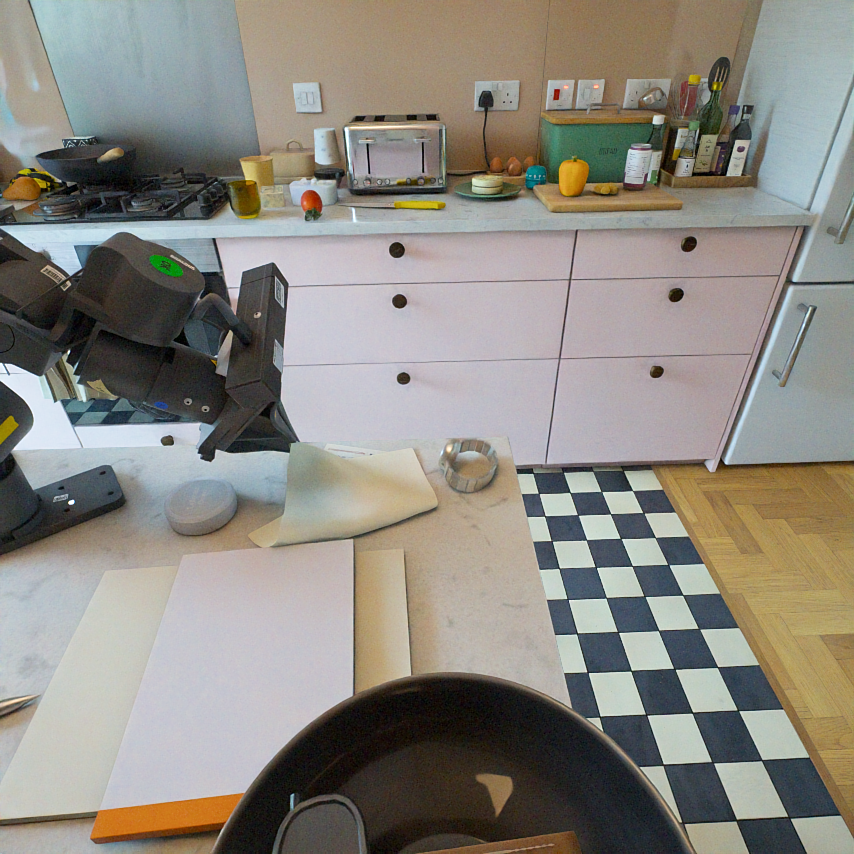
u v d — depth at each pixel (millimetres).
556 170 1718
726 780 1140
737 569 1596
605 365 1688
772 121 1609
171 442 1773
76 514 525
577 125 1641
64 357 1504
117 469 597
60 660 411
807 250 1489
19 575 478
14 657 413
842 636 1410
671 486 1896
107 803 317
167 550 500
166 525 526
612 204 1444
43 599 457
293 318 1570
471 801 314
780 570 1590
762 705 1268
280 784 289
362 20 1668
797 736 1210
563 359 1672
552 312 1582
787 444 1879
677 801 1111
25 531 504
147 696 370
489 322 1595
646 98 1741
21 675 401
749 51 1744
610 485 1905
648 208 1453
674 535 1709
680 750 1191
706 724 1236
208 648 399
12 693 390
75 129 1816
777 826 1071
